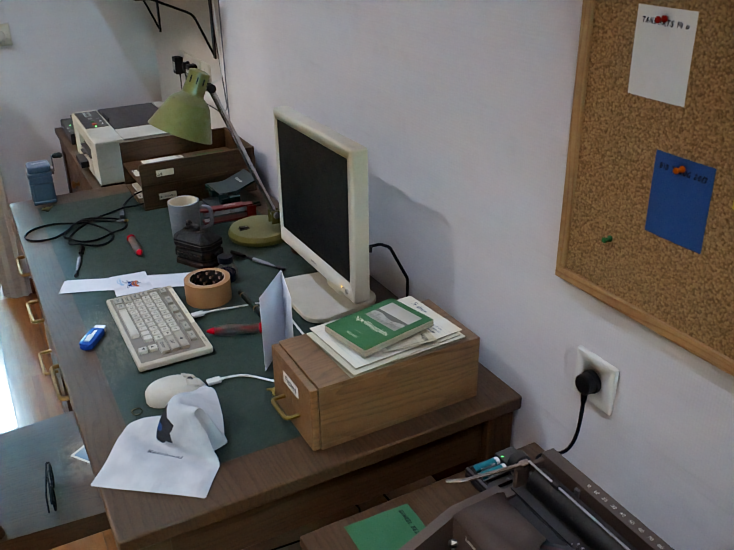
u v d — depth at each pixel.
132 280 1.745
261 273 1.771
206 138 1.751
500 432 1.356
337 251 1.492
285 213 1.706
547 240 1.200
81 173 2.591
